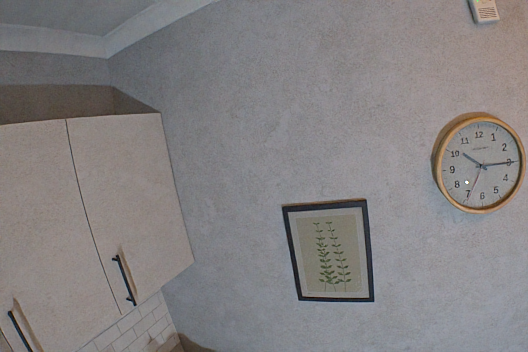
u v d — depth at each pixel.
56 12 0.795
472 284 0.791
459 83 0.717
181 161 1.166
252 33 0.942
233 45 0.978
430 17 0.710
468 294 0.800
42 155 0.666
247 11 0.932
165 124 1.166
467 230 0.777
